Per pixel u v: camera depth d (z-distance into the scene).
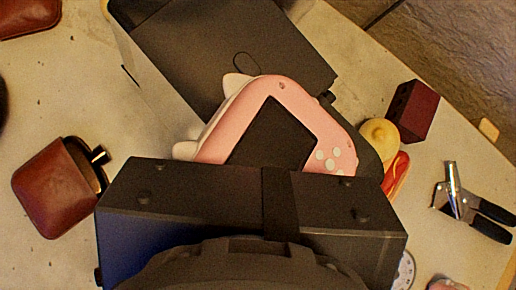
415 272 0.575
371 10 0.757
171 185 0.165
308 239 0.147
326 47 0.599
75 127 0.515
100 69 0.528
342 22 0.608
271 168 0.188
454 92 0.819
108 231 0.145
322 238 0.147
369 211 0.161
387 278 0.154
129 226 0.144
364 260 0.150
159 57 0.292
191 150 0.230
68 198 0.475
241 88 0.246
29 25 0.487
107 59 0.531
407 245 0.602
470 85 0.760
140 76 0.392
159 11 0.294
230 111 0.235
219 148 0.222
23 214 0.491
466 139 0.642
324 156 0.254
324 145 0.255
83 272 0.503
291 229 0.143
